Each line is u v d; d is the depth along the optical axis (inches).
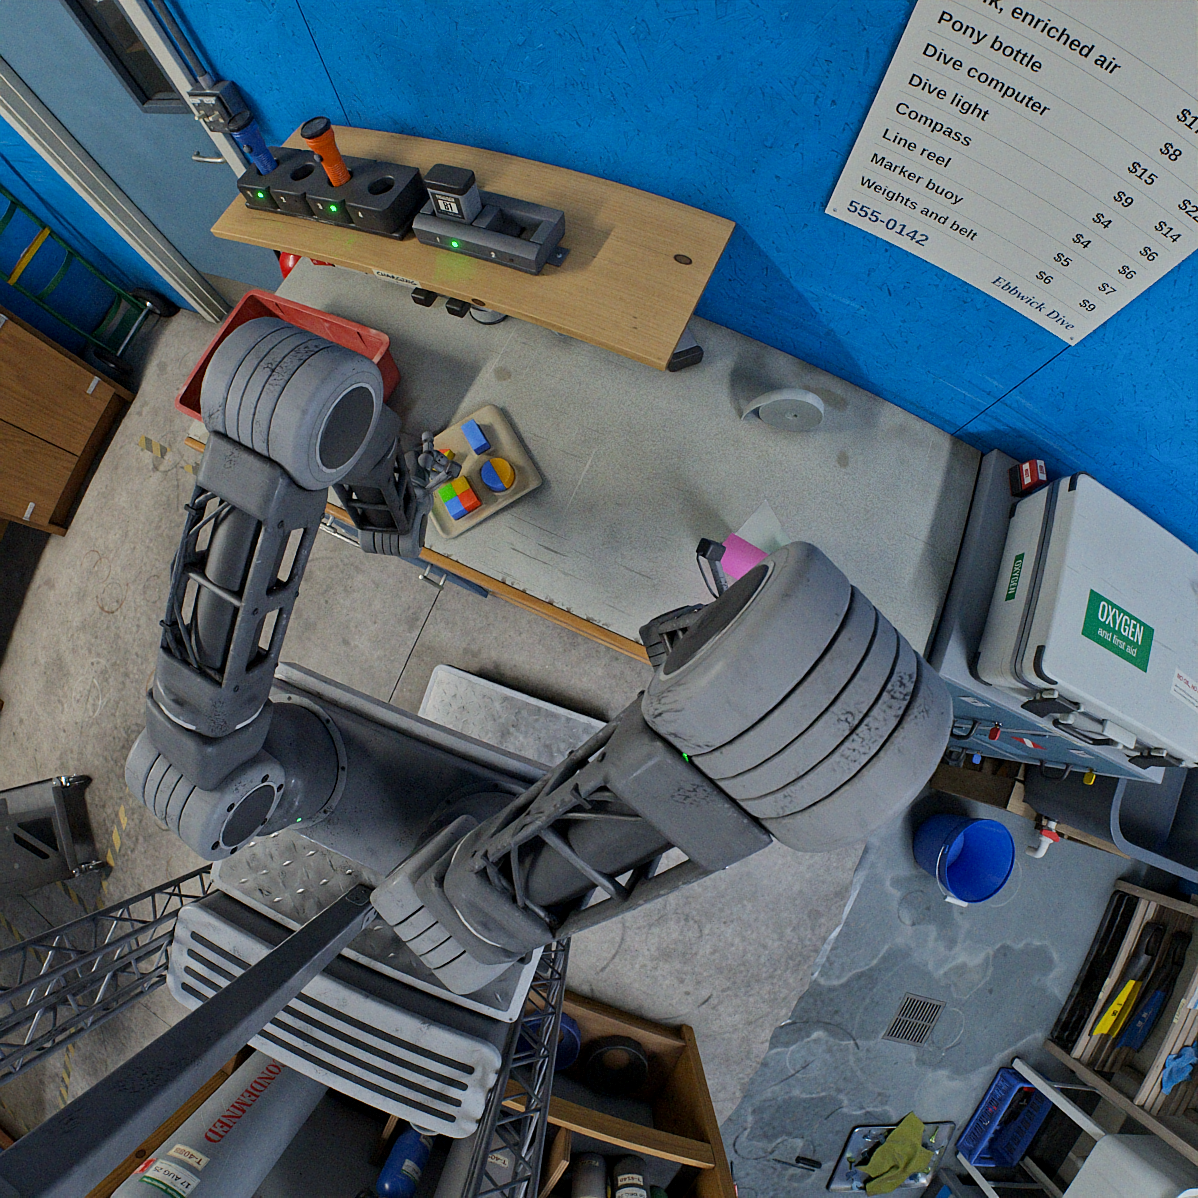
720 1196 33.44
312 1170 30.02
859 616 7.33
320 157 23.60
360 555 71.82
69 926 16.24
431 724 25.76
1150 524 26.91
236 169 36.21
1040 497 30.58
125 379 76.90
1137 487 29.68
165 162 42.24
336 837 22.63
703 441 36.04
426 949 14.70
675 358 35.39
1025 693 29.60
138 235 55.90
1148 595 26.19
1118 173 14.33
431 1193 32.82
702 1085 49.54
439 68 23.51
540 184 28.27
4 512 59.10
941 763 66.71
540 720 61.58
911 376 33.19
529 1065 54.68
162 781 15.13
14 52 26.62
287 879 23.68
